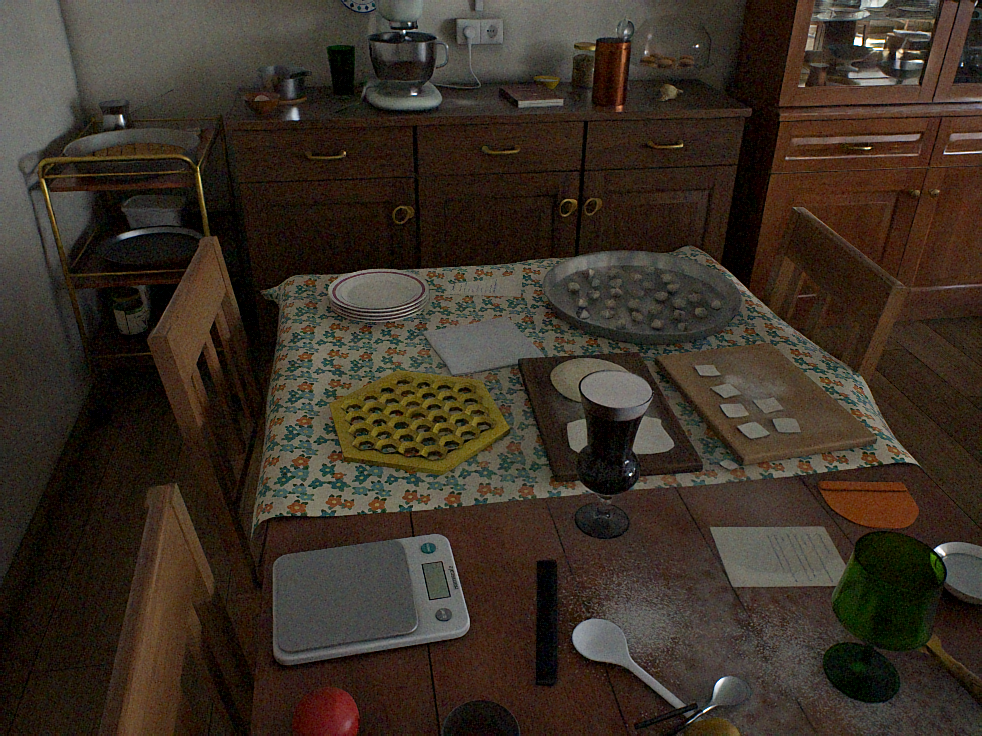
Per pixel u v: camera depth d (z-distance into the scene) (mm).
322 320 1543
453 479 1146
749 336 1519
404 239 2667
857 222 2945
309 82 2805
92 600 1946
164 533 824
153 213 2667
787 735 809
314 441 1211
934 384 2850
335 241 2634
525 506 1099
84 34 2622
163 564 801
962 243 3065
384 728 809
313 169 2508
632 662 871
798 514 1093
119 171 2243
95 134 2456
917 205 2951
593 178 2671
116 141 2496
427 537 1025
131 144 2494
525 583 979
